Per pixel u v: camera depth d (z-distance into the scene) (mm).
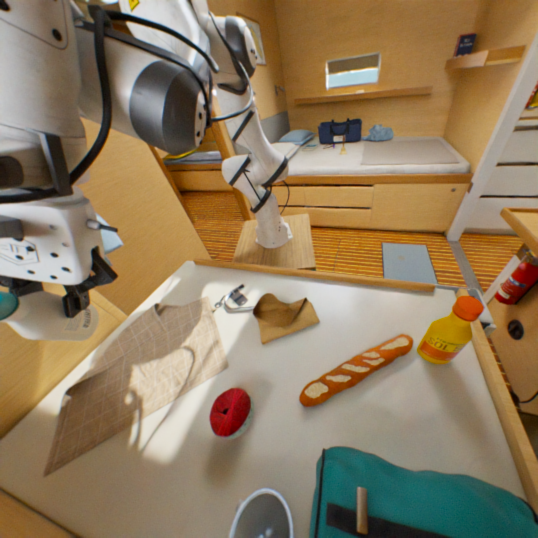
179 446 326
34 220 198
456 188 1617
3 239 202
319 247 1964
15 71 146
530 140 1345
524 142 1359
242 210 2188
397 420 325
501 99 1285
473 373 364
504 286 972
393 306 485
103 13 207
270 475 292
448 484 202
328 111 2699
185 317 508
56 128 175
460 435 305
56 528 270
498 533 176
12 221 188
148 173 1117
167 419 355
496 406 325
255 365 411
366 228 2114
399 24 1974
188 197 3295
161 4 291
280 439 321
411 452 296
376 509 193
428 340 353
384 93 2186
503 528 178
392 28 2011
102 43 194
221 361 422
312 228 2234
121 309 988
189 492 287
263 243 951
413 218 1869
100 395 393
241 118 609
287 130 2928
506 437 299
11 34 138
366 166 1716
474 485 211
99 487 299
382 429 318
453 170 1564
